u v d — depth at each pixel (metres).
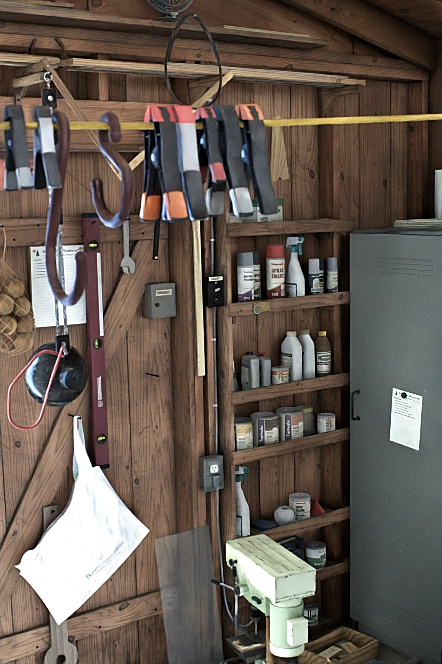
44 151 1.139
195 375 3.419
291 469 3.867
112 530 3.278
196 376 3.422
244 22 3.488
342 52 3.791
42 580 3.141
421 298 3.415
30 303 3.027
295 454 3.871
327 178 3.741
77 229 3.184
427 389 3.438
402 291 3.488
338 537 3.947
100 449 3.291
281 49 3.491
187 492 3.498
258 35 3.264
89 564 3.236
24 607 3.240
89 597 3.393
